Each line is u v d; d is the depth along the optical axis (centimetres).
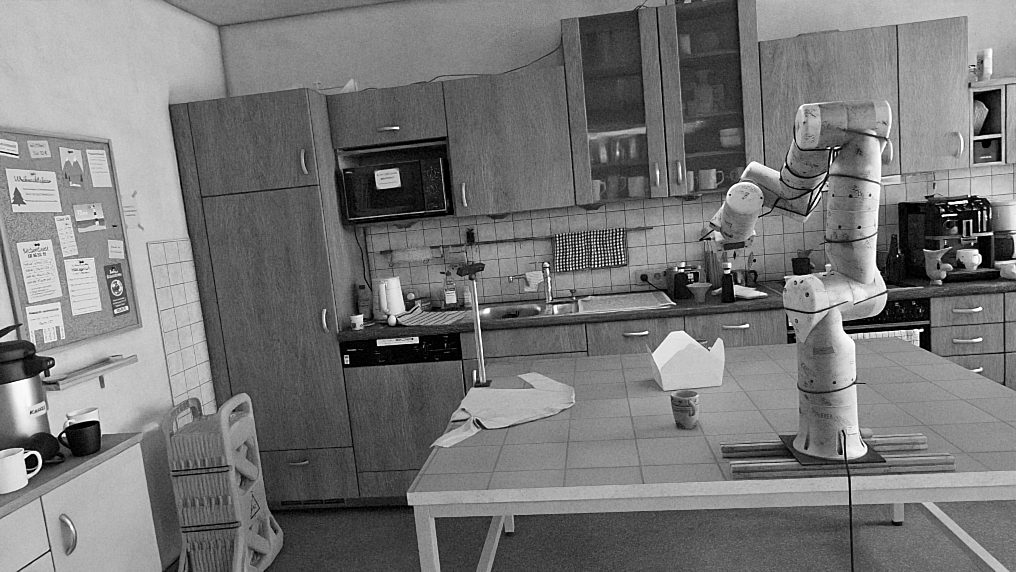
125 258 274.4
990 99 300.6
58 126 246.0
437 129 323.6
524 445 187.9
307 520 331.8
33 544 167.8
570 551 278.2
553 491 158.7
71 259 245.4
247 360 325.9
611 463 169.3
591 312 304.8
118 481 198.9
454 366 313.9
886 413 185.1
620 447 179.4
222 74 364.6
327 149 324.3
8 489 167.6
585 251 351.6
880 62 296.4
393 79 356.7
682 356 222.0
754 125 306.2
